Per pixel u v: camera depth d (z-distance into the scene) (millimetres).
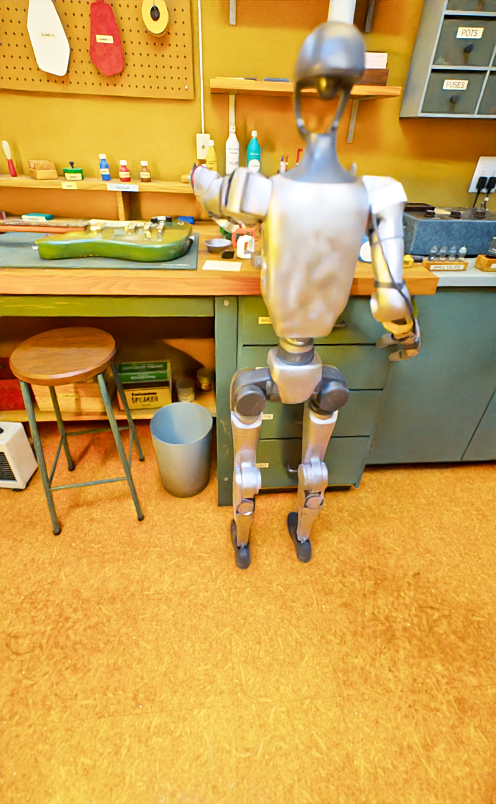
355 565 1316
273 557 1330
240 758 908
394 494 1581
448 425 1506
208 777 880
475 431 1538
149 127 1325
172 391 1769
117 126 1317
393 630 1149
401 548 1376
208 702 992
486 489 1620
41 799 847
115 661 1061
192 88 1258
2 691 1002
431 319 1233
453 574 1302
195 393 1761
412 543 1394
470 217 1276
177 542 1367
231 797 856
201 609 1180
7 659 1060
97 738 930
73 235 1013
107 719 959
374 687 1030
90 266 951
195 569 1286
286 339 881
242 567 1284
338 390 934
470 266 1225
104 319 1705
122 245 976
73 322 1702
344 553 1352
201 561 1310
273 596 1220
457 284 1151
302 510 1211
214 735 940
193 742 928
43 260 974
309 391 907
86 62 1205
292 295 755
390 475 1668
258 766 898
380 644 1116
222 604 1194
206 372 1740
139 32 1175
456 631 1153
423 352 1303
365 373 1194
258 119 1335
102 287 935
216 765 897
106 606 1180
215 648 1094
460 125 1395
